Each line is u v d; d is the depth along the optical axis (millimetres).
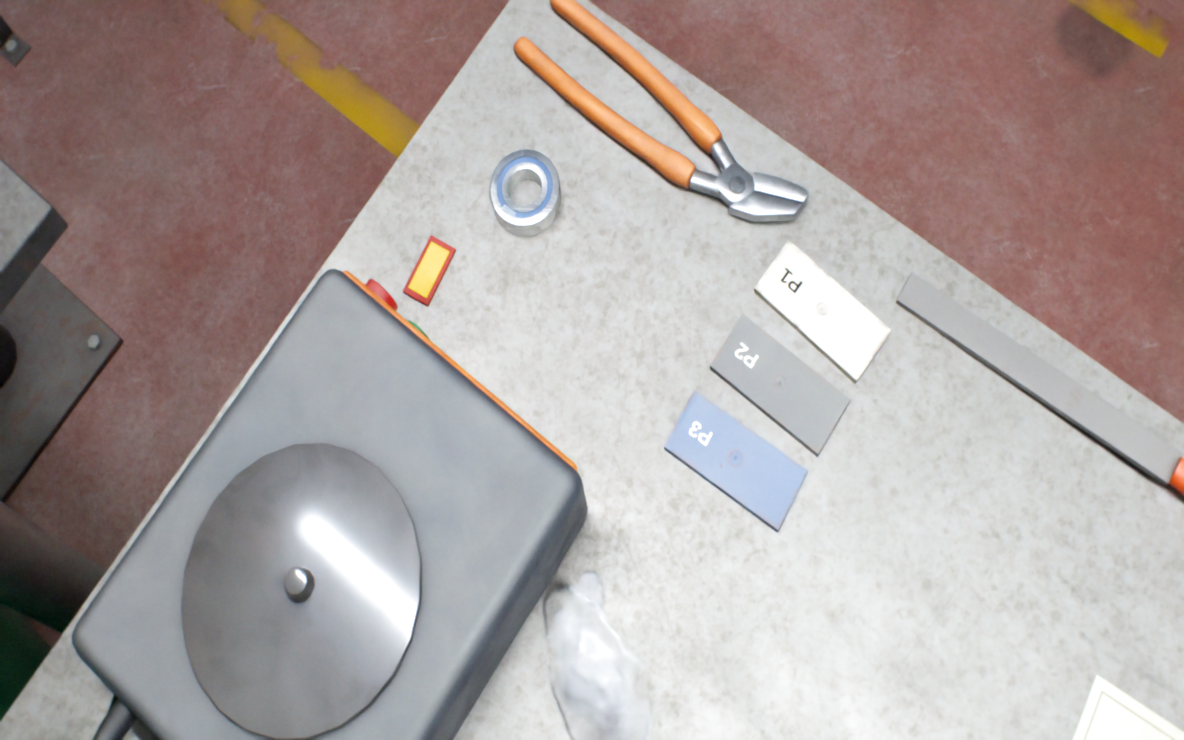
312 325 774
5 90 2033
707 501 796
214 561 723
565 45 913
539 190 877
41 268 1908
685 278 847
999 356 803
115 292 1899
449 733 727
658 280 848
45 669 794
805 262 837
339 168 1938
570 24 919
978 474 788
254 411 758
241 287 1885
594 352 834
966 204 1837
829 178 862
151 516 821
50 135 1999
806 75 1927
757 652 763
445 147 894
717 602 775
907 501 786
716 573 781
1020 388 804
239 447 751
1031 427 795
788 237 851
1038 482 783
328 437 749
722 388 819
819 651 760
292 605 711
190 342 1862
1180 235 1796
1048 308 1776
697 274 847
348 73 1992
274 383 763
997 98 1889
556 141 888
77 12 2072
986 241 1816
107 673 715
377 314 774
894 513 784
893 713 746
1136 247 1795
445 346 844
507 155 888
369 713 695
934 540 777
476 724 762
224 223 1923
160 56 2031
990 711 742
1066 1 1934
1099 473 782
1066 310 1773
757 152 873
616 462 809
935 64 1916
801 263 837
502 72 910
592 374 830
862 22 1950
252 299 1877
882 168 1866
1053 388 792
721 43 1958
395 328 770
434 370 758
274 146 1960
